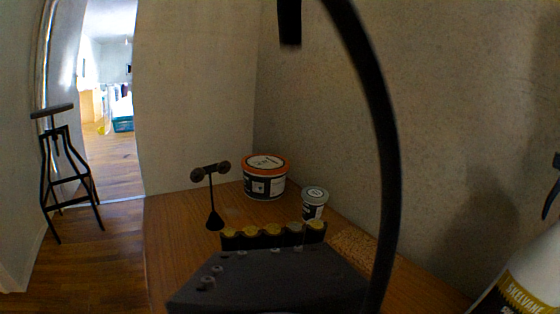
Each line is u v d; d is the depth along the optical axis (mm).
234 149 750
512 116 149
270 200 442
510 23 113
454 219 232
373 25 307
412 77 271
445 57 219
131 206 1224
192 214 365
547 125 99
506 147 162
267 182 421
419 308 186
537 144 117
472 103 199
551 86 83
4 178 318
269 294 67
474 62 183
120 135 2859
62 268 524
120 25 3189
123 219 1075
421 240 280
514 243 140
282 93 577
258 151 750
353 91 374
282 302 60
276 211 407
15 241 302
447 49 213
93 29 2841
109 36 3782
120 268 724
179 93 576
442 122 242
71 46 993
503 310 76
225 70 636
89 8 1795
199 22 531
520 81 128
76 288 480
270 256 115
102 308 472
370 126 353
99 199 1198
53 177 854
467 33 179
